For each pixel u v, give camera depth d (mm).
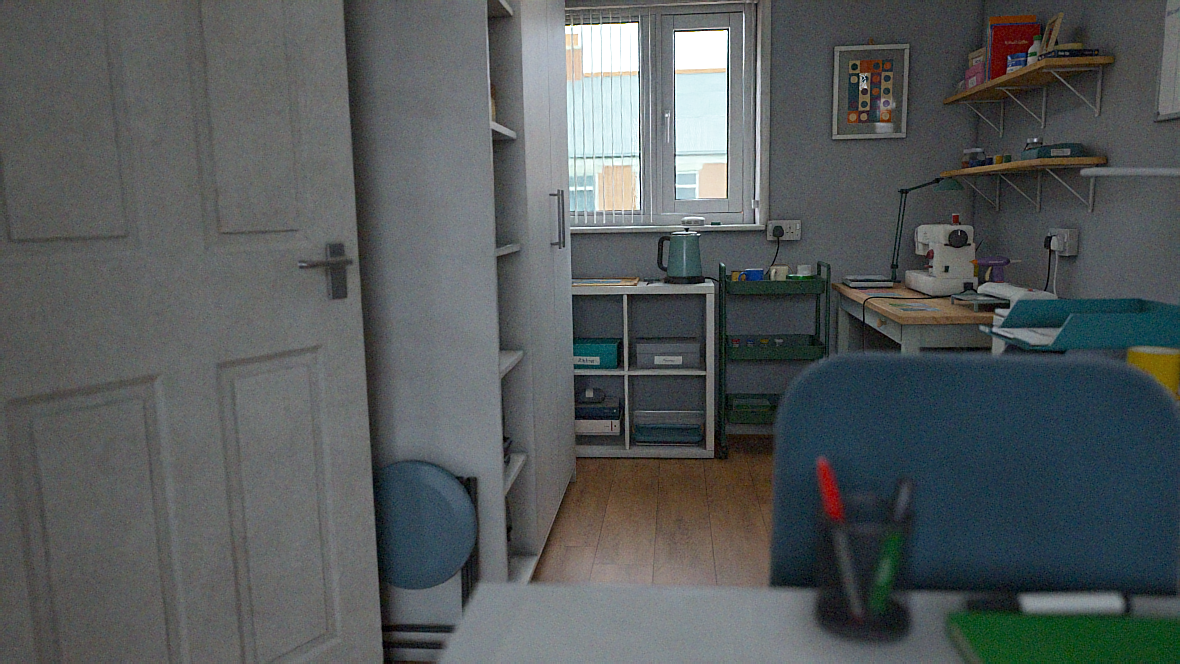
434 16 1838
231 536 1504
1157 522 829
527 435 2425
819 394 891
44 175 1211
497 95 2288
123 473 1335
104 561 1319
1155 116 2331
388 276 1935
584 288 3627
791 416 902
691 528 2900
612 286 3620
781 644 689
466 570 1985
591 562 2636
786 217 3879
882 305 2939
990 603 723
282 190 1549
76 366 1263
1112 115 2588
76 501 1277
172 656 1430
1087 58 2576
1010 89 3138
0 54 1156
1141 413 818
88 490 1291
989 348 3610
